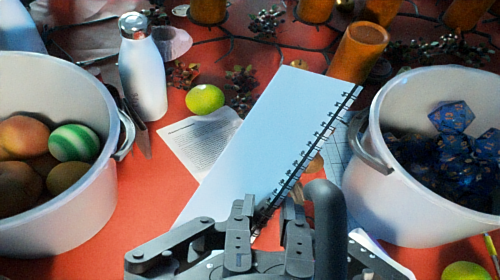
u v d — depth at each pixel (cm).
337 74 81.6
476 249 71.2
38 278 60.5
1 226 41.1
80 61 86.2
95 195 52.7
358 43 73.1
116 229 66.1
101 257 63.3
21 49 73.9
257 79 87.2
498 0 106.2
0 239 47.3
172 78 82.6
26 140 59.0
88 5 96.7
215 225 24.4
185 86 83.1
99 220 61.2
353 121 63.2
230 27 97.8
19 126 59.1
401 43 95.6
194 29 96.0
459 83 64.7
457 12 98.2
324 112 28.0
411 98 67.1
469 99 66.8
